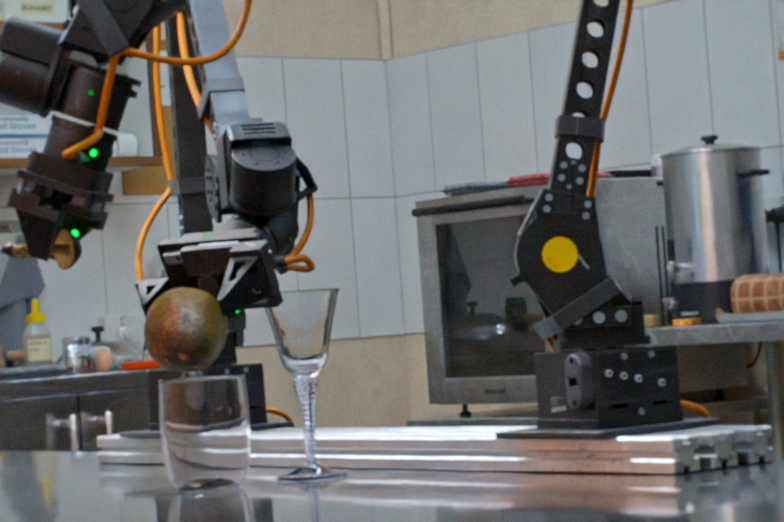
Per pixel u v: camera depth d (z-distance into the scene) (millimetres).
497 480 1884
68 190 1906
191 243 1971
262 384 2458
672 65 5833
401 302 6699
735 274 5095
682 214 5134
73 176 1917
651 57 5889
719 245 5095
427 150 6589
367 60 6672
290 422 2450
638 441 1839
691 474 1806
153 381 2459
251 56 6402
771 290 4790
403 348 6702
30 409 5181
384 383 6647
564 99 1957
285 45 6488
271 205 1995
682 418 1928
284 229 2024
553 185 1942
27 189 1946
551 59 6176
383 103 6701
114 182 6081
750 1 5623
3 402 5137
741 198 5106
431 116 6569
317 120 6538
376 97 6685
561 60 6146
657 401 1932
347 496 1825
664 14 5847
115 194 6081
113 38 1905
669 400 1923
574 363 1893
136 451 2483
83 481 2247
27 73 1928
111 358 5400
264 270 1917
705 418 1946
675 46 5822
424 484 1896
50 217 1909
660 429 1896
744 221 5107
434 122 6560
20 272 5831
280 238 2017
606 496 1657
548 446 1928
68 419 5244
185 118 2431
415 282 6655
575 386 1893
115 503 1924
